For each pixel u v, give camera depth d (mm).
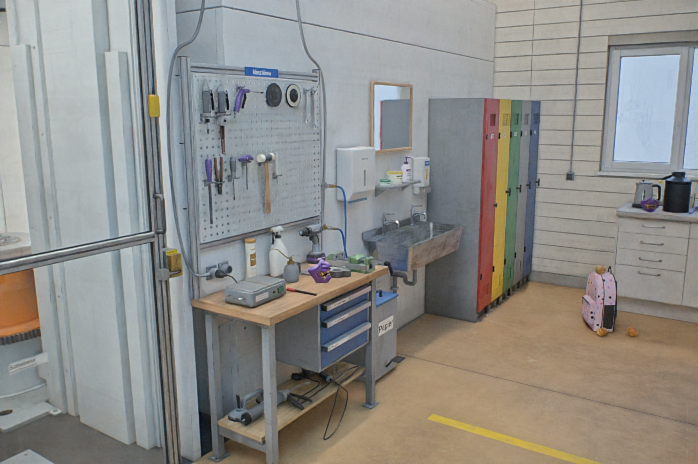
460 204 4850
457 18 5169
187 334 2852
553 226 5954
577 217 5809
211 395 2941
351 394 3694
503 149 5026
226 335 3246
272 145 3131
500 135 4928
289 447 3104
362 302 3339
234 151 2899
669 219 4807
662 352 4304
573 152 5730
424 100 4795
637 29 5250
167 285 2756
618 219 5061
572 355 4267
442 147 4855
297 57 3394
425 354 4305
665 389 3724
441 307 5104
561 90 5696
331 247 3886
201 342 3372
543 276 6094
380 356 3852
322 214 3607
